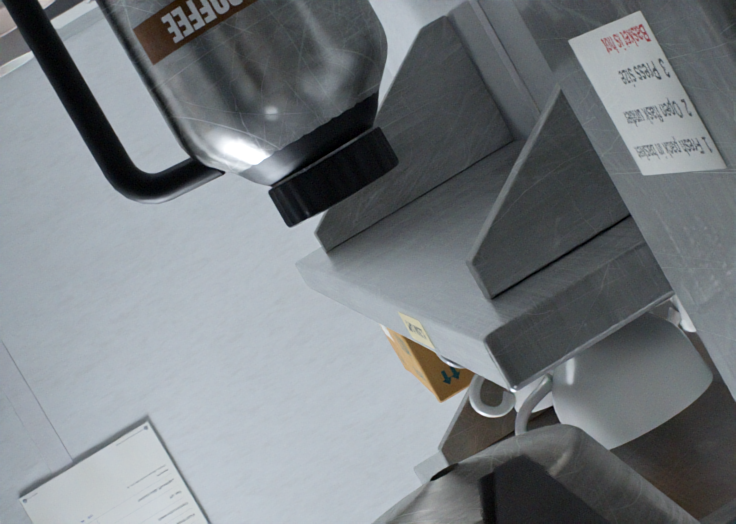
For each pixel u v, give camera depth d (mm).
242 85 1004
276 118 1010
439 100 2137
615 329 1035
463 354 1141
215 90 1009
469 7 2008
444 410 2750
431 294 1306
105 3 1034
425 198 2074
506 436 2155
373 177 1043
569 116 1137
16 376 2674
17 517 2682
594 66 730
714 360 810
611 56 700
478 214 1621
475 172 2031
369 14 1041
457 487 672
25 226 2671
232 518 2718
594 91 752
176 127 1042
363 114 1043
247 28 999
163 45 1014
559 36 756
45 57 1080
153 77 1033
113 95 2679
